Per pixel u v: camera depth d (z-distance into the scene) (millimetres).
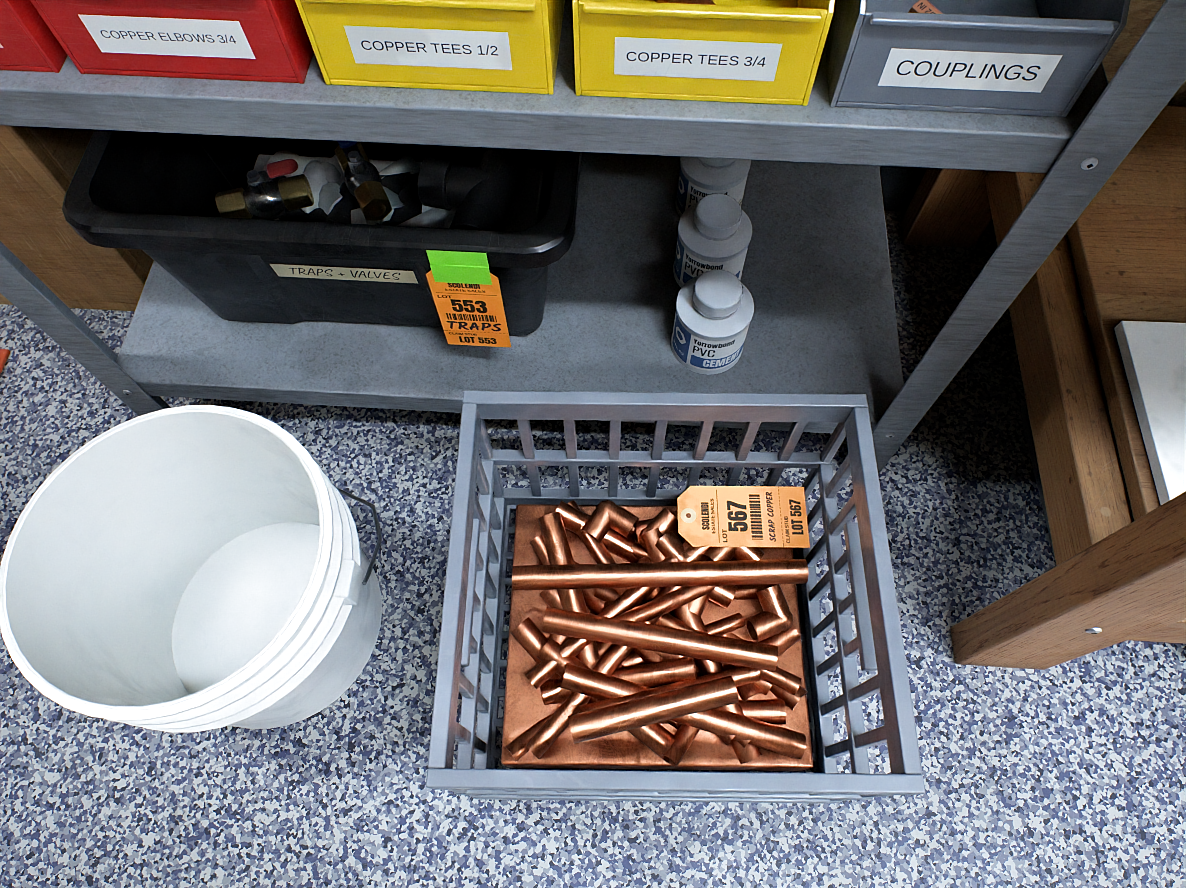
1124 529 544
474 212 741
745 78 455
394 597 833
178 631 814
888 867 726
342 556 668
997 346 962
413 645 812
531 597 778
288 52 460
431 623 821
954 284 1001
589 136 482
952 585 837
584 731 655
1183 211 794
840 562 697
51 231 855
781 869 725
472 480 641
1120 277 760
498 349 821
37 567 636
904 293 995
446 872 725
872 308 842
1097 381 734
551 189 667
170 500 752
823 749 741
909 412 753
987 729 776
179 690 773
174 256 713
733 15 417
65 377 947
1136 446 684
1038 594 650
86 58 472
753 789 533
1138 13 791
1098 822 741
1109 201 800
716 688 669
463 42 446
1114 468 696
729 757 716
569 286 855
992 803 748
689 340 768
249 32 449
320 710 783
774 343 824
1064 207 504
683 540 792
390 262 711
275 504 822
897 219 1045
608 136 482
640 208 900
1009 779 757
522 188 866
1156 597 560
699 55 444
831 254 872
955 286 1000
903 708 555
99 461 663
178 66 473
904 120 465
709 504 759
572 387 802
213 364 814
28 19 457
